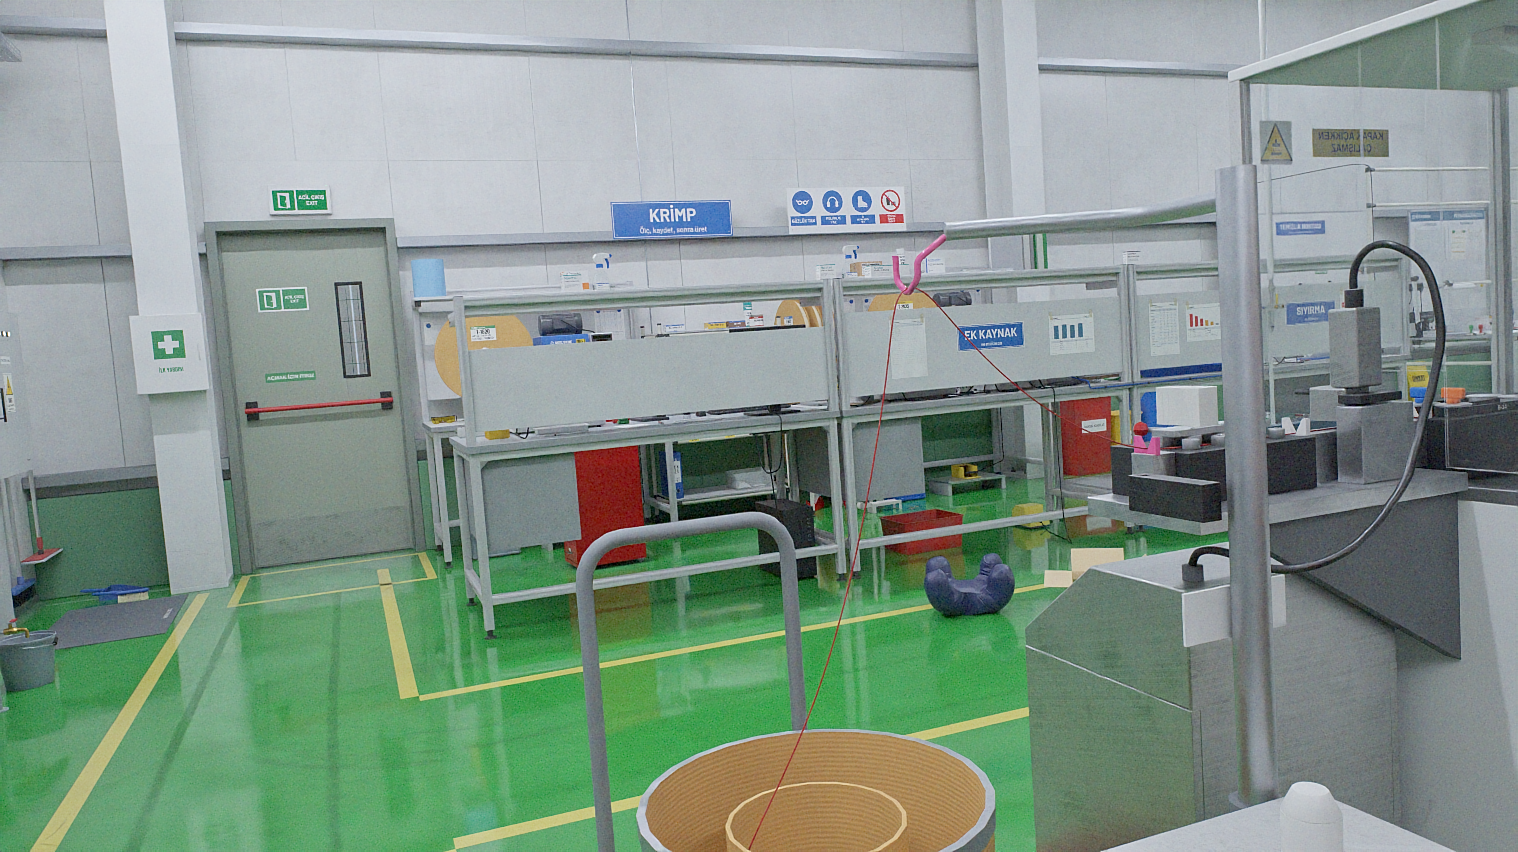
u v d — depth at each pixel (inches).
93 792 126.41
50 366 249.26
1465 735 59.07
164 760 135.51
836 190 315.41
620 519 238.18
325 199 268.06
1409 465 52.97
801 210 311.50
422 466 276.74
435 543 276.32
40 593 246.45
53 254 243.19
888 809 49.23
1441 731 60.38
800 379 203.40
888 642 164.85
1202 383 240.59
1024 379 222.41
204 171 259.36
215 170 260.24
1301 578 56.53
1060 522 253.75
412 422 275.16
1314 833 34.28
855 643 165.57
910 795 53.28
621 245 298.57
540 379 185.04
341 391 273.79
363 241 274.20
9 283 245.57
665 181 302.50
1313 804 34.45
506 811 112.82
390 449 278.84
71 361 250.78
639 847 102.47
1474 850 59.20
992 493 305.44
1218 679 54.67
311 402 271.26
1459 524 58.26
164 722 150.83
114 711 157.65
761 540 223.01
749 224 312.51
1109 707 60.07
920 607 184.41
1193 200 43.58
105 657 189.90
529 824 109.23
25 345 247.25
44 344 248.63
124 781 129.24
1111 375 236.48
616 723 137.32
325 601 223.72
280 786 124.16
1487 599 57.19
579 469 233.71
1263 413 42.04
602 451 235.80
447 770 125.43
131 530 252.76
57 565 247.47
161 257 238.86
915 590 196.90
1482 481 58.89
